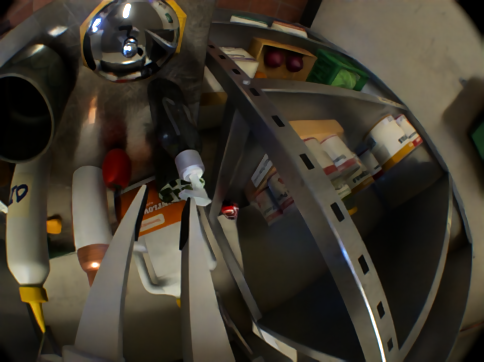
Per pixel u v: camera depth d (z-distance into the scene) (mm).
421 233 269
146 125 261
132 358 295
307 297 416
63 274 352
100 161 268
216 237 519
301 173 141
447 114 346
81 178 240
